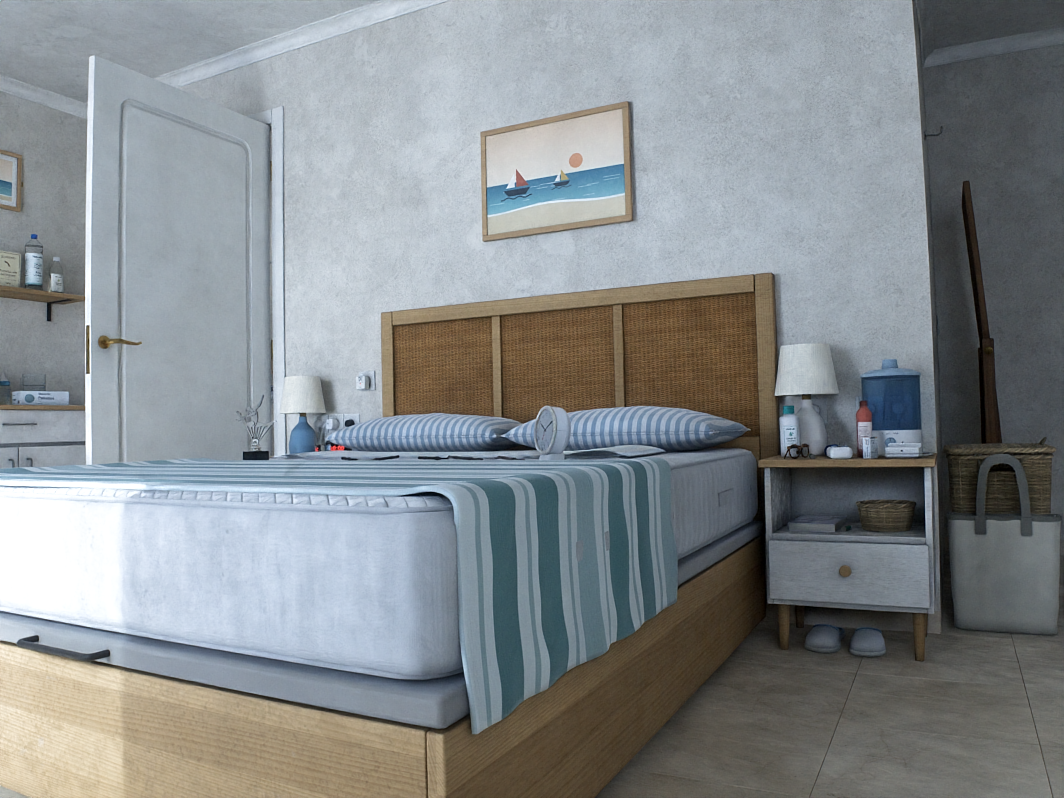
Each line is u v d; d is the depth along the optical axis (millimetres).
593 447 2532
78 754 1339
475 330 3239
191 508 1225
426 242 3395
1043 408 3810
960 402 3980
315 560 1098
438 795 1003
